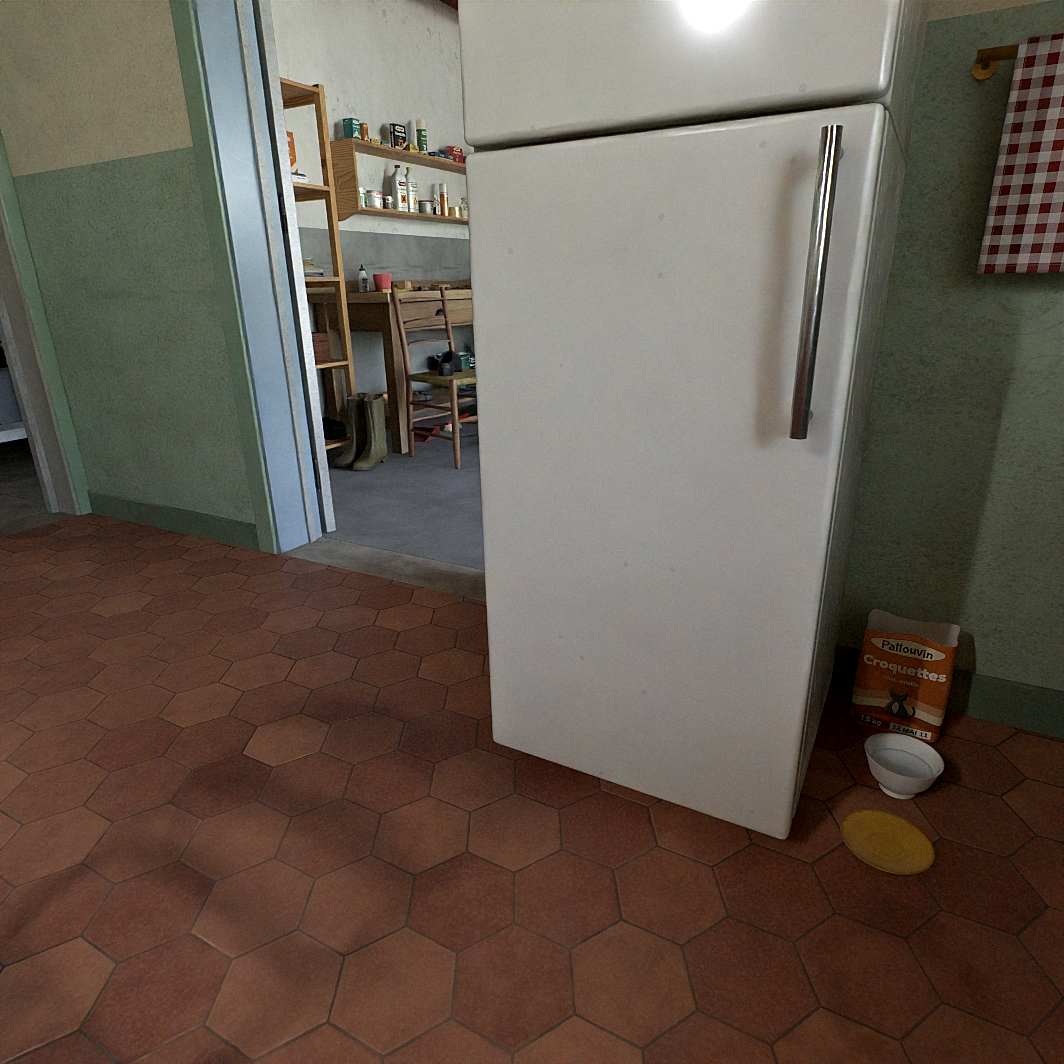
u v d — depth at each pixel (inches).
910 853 44.22
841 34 29.79
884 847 44.84
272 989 36.88
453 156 179.91
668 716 44.91
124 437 106.91
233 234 83.28
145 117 84.06
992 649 56.35
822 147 29.43
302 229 147.50
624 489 41.46
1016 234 44.94
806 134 31.52
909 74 38.79
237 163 82.36
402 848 45.92
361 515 112.66
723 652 41.57
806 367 32.31
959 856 44.33
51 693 64.56
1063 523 51.38
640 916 40.64
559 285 39.51
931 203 49.36
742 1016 35.02
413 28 167.53
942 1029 34.21
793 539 37.45
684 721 44.43
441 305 157.31
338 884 43.26
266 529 96.08
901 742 51.44
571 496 43.39
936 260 50.24
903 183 47.97
